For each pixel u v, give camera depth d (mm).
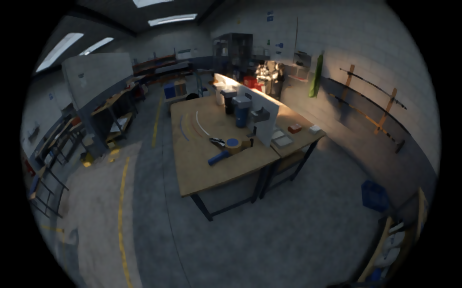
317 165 1584
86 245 437
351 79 1235
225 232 1007
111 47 3518
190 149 757
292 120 1022
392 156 784
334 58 1350
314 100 2154
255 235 974
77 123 1224
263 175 832
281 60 2532
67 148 1848
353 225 801
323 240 803
